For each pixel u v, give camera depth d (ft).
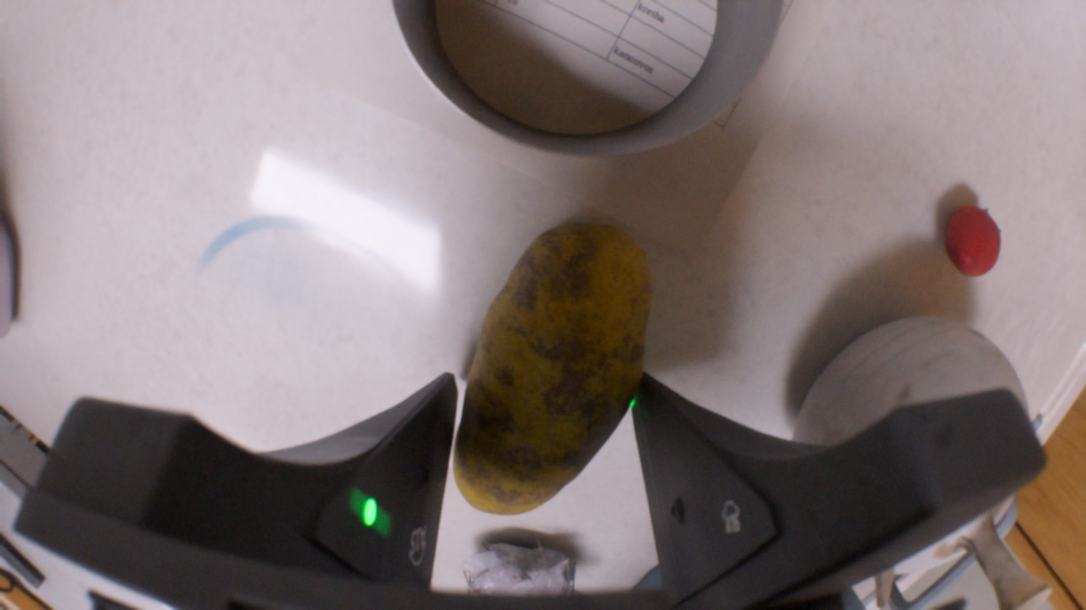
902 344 0.385
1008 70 0.364
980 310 0.494
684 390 0.525
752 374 0.519
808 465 0.165
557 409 0.394
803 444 0.238
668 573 0.343
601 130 0.410
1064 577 0.638
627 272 0.377
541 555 0.599
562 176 0.426
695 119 0.303
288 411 0.534
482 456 0.426
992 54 0.359
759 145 0.417
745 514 0.213
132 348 0.500
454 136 0.410
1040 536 0.772
